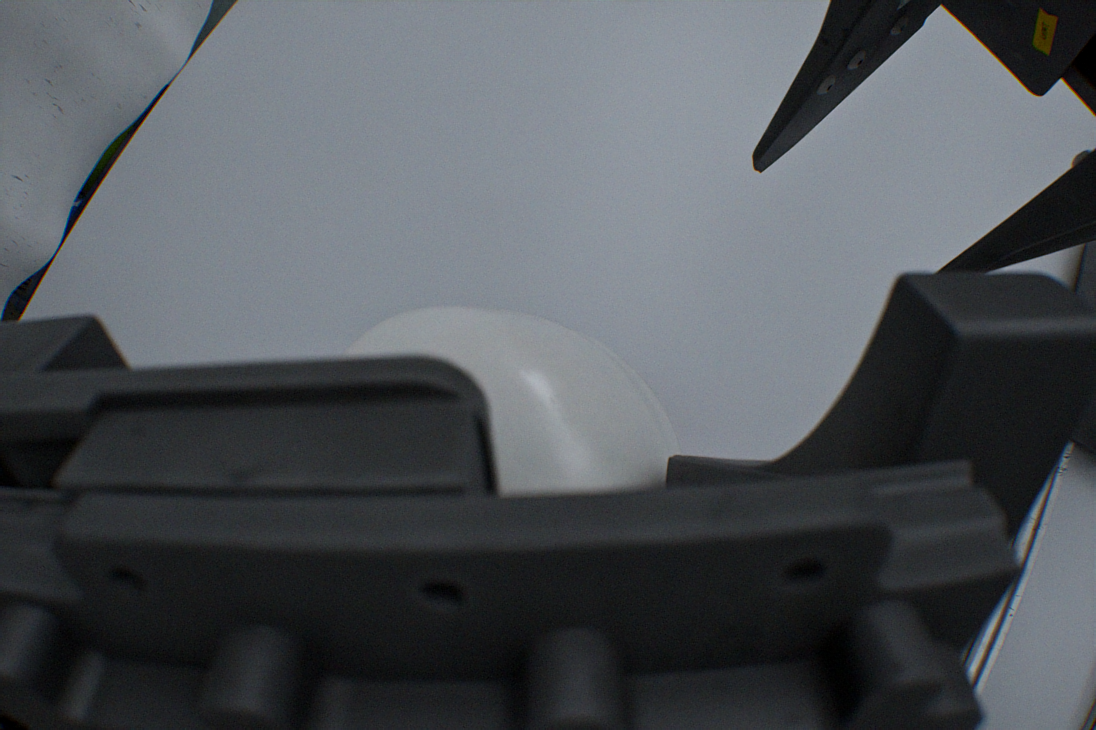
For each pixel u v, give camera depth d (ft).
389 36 1.907
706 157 1.695
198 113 1.919
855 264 1.583
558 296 1.638
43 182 1.746
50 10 1.446
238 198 1.814
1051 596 1.324
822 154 1.667
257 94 1.908
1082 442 1.326
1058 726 1.237
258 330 1.700
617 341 1.596
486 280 1.667
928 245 1.576
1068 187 0.348
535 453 0.476
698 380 1.553
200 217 1.814
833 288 1.574
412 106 1.826
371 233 1.735
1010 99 1.659
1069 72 0.439
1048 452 0.177
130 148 1.921
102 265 1.817
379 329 0.581
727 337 1.571
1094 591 1.309
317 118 1.854
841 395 0.220
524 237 1.686
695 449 1.514
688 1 1.834
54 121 1.692
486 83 1.821
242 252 1.766
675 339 1.583
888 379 0.187
